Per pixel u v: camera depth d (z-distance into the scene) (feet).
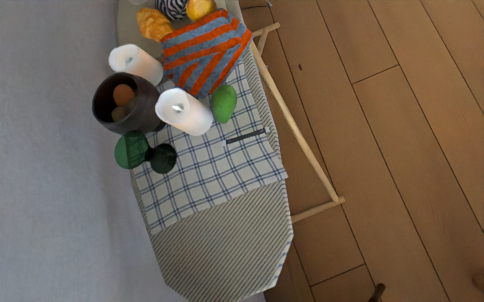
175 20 3.111
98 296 2.087
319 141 5.304
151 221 2.336
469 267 4.404
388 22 6.229
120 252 2.391
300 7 6.407
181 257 2.228
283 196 2.451
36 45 2.402
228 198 2.429
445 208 4.802
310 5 6.421
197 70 2.841
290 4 6.442
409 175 5.042
